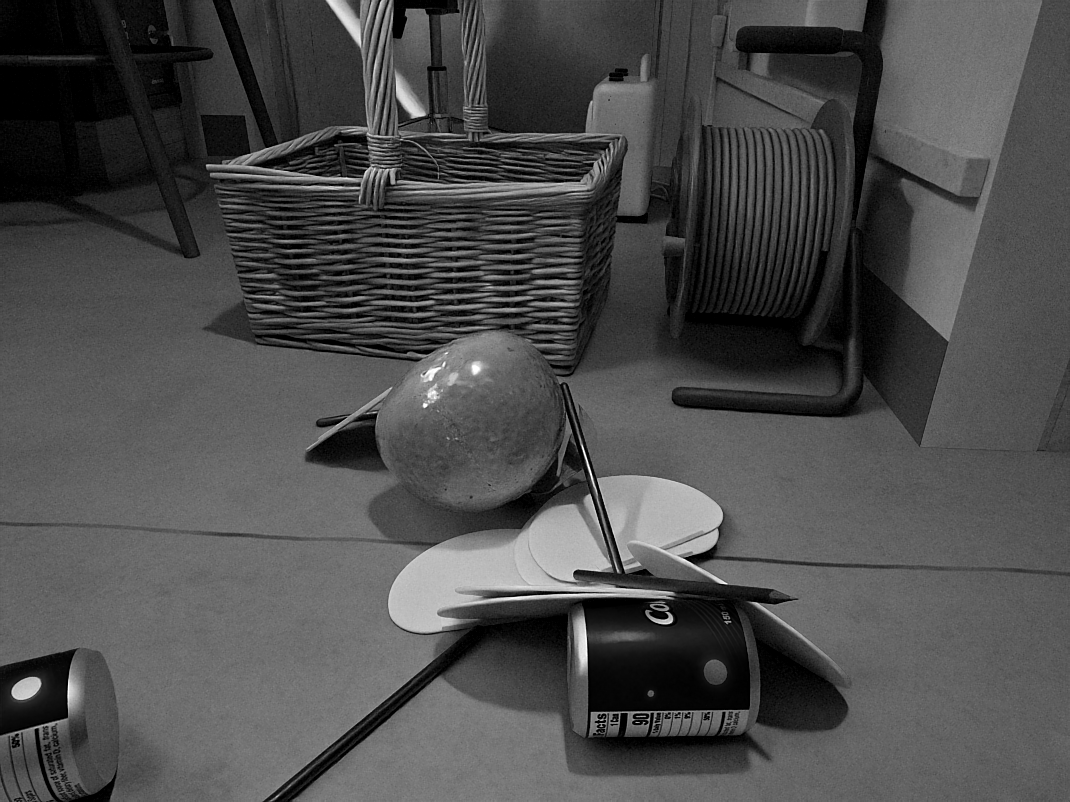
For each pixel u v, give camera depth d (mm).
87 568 516
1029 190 574
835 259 666
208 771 380
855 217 783
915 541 554
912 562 532
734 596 380
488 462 504
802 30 725
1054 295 608
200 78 1899
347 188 745
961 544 551
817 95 1019
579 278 749
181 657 446
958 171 588
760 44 732
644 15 1854
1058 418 656
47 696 339
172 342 868
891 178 762
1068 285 604
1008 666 448
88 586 500
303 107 1998
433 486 516
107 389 759
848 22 776
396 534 554
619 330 917
